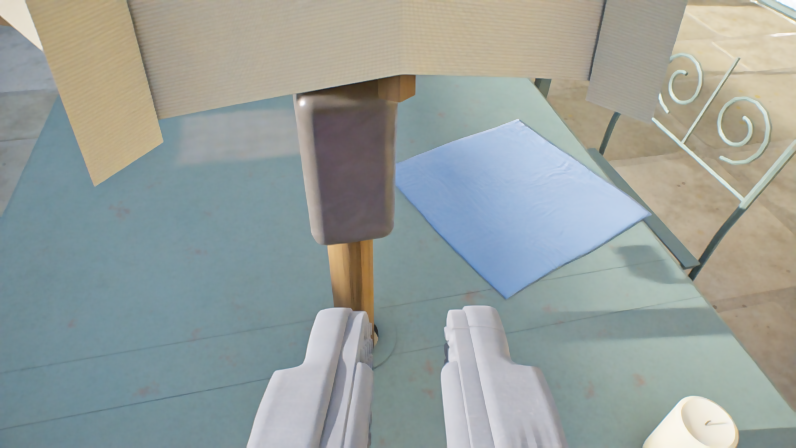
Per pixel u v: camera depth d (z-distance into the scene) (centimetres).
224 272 63.6
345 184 36.8
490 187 77.1
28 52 251.2
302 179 76.9
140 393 52.0
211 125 85.9
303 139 33.9
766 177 93.2
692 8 325.7
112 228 68.1
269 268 64.3
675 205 188.6
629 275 65.8
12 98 221.7
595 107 235.5
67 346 55.4
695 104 241.0
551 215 73.2
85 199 71.9
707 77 261.2
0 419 49.5
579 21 18.7
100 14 14.5
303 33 15.8
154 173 76.5
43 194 72.3
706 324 60.8
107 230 67.9
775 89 254.4
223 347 56.1
